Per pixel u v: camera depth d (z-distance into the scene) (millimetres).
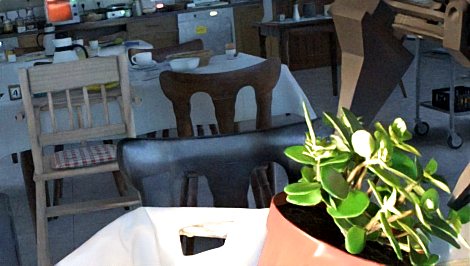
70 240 3422
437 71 6936
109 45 3126
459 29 336
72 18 7653
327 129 1363
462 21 333
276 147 1427
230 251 648
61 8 7832
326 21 5398
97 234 642
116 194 4103
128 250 665
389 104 5605
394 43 392
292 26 5452
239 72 2486
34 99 2731
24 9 7916
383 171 321
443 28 359
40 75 2262
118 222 671
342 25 383
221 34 7529
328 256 339
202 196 3827
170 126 2894
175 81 2541
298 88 2836
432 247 866
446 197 3271
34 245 3424
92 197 4112
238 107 2883
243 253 561
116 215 3709
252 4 7438
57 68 2257
